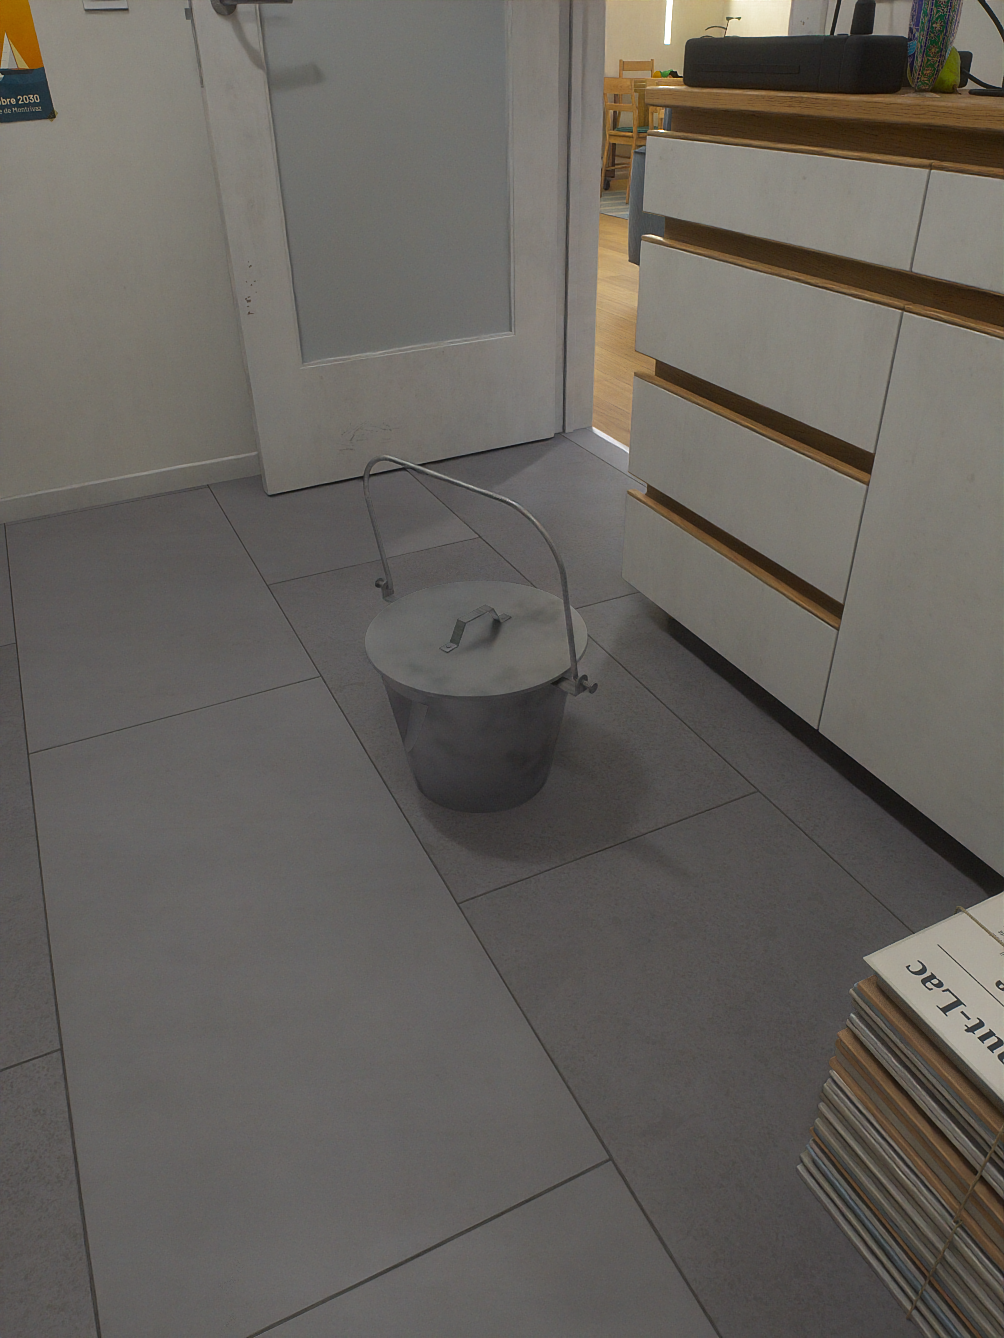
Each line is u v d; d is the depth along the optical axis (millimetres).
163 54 1974
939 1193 751
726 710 1602
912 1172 780
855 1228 875
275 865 1313
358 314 2280
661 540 1688
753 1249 880
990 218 961
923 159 1027
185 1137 981
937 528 1130
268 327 2178
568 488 2409
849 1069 829
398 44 2028
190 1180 943
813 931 1201
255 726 1583
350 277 2228
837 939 1189
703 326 1427
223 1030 1091
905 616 1213
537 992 1130
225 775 1478
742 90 1234
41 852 1339
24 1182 940
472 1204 921
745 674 1692
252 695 1660
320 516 2289
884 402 1156
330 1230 901
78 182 2022
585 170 2401
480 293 2402
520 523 2237
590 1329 826
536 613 1391
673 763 1486
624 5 7403
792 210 1204
